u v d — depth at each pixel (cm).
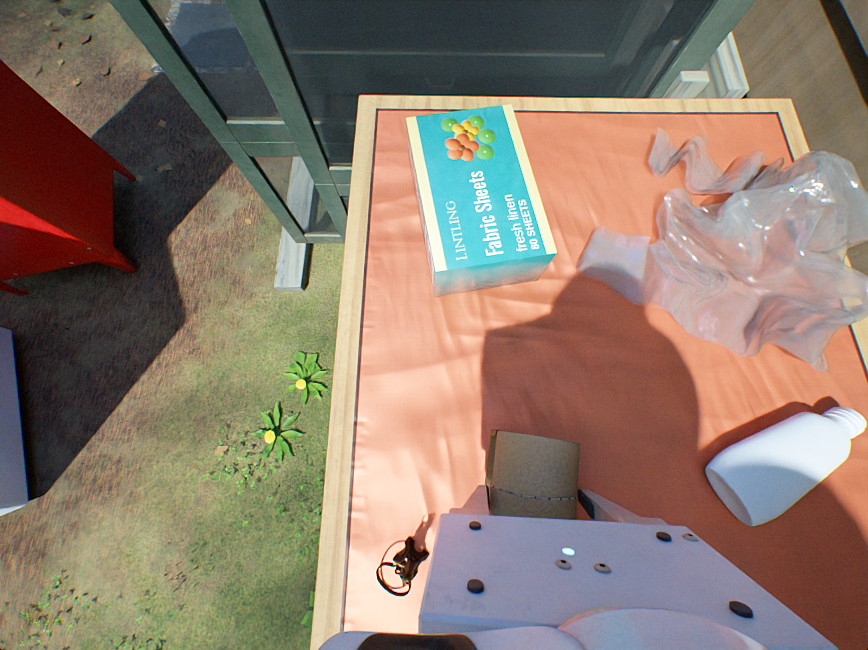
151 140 140.7
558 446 26.5
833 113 46.5
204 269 124.8
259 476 105.6
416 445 32.0
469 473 31.3
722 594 13.2
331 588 28.8
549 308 35.8
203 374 114.2
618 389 33.5
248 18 46.8
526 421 32.7
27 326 118.4
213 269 124.8
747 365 34.3
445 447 32.0
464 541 16.8
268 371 114.6
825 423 30.4
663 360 34.4
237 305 121.0
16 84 96.2
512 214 32.0
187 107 145.6
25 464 106.1
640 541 16.9
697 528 30.2
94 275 123.8
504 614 12.0
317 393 111.8
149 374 114.0
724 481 29.2
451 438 32.2
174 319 119.4
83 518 102.1
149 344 116.9
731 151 41.6
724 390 33.6
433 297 36.1
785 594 28.9
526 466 26.3
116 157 138.2
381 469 31.4
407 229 38.3
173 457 106.9
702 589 13.5
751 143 41.9
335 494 30.8
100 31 157.2
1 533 100.8
